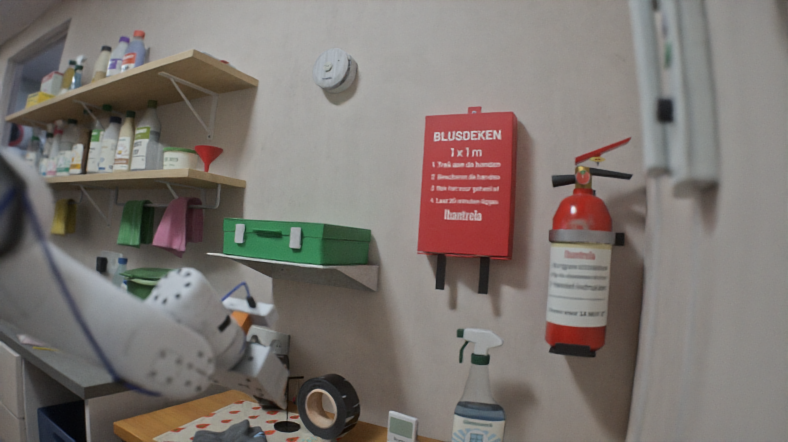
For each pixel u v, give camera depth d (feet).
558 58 2.908
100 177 4.058
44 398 3.281
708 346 0.917
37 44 7.439
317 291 3.576
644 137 1.196
